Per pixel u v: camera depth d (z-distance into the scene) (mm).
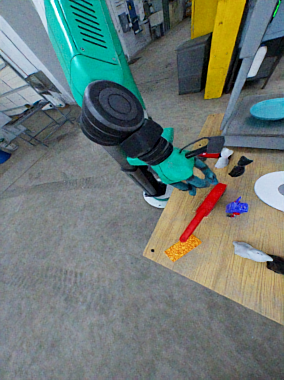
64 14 112
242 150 507
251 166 459
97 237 1342
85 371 833
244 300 289
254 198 398
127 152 198
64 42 118
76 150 2535
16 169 2887
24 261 1449
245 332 730
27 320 1104
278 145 435
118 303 979
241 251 305
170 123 2085
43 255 1418
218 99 2055
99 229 1388
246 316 761
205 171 261
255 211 378
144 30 5786
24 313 1142
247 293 293
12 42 3008
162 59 4238
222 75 1786
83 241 1365
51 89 3853
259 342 698
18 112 6221
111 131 141
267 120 431
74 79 133
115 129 136
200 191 464
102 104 123
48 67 3441
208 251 359
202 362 717
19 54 3272
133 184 1598
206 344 748
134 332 865
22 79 3999
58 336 977
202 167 252
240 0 1202
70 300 1089
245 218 376
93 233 1383
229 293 302
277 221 350
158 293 941
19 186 2422
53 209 1784
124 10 4757
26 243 1588
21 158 3156
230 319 772
